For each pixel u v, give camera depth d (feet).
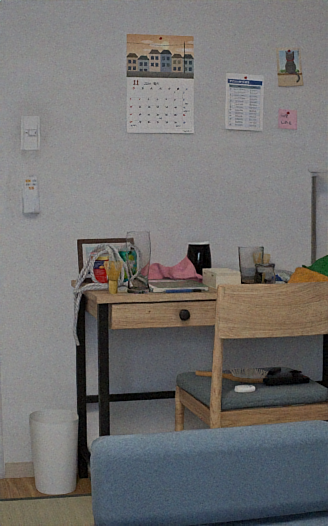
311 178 11.491
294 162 11.646
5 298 10.886
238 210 11.512
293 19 11.499
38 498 10.324
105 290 9.961
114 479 5.129
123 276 10.174
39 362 11.045
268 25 11.424
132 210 11.182
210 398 9.080
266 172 11.564
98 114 10.989
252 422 9.202
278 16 11.447
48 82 10.811
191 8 11.164
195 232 11.397
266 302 8.869
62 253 11.013
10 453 11.039
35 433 10.440
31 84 10.763
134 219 11.197
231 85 11.362
